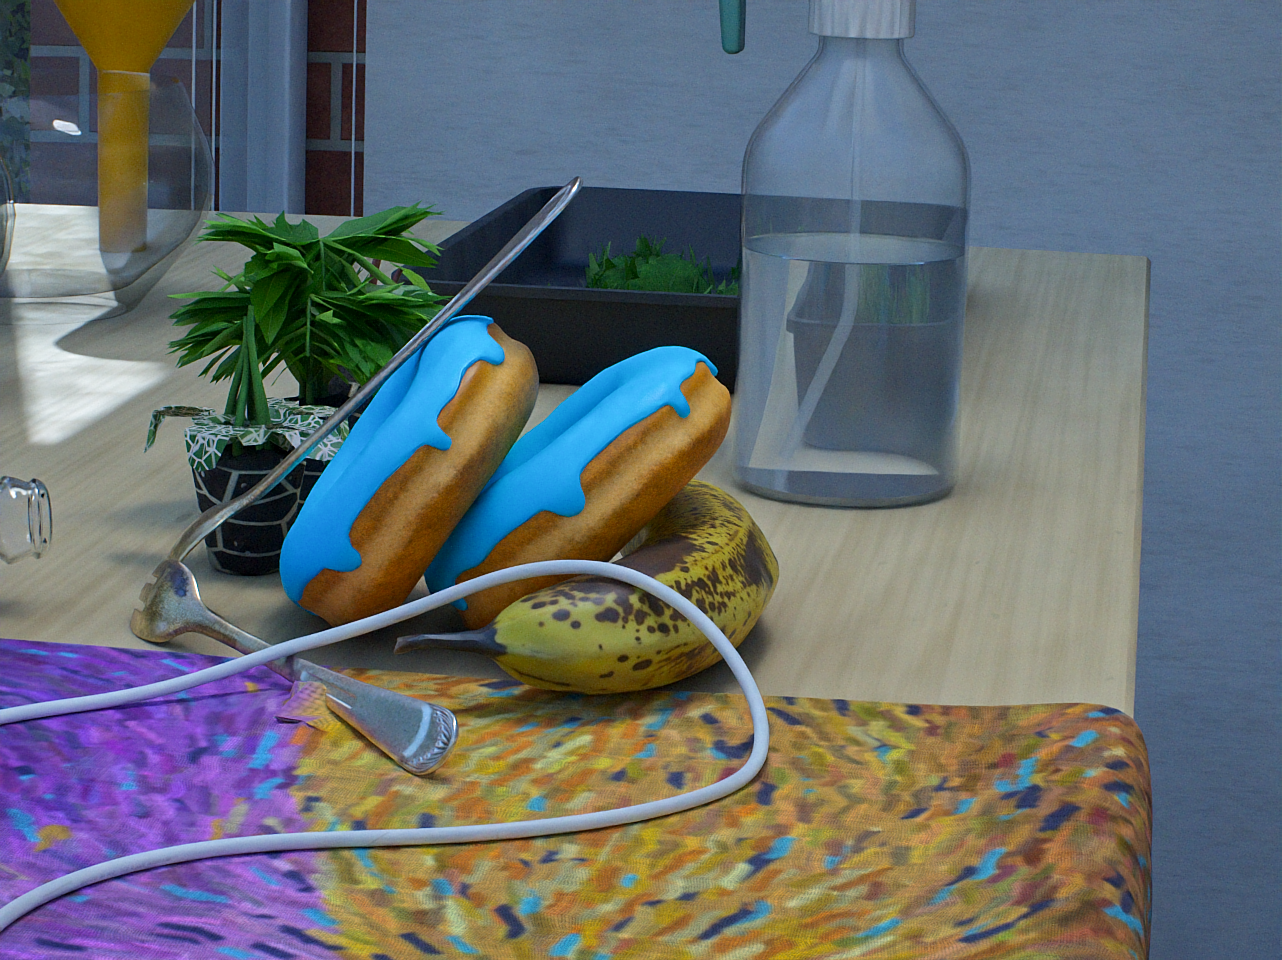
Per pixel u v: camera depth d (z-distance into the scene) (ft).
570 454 2.680
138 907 2.118
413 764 2.428
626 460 2.686
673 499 2.904
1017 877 2.203
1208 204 8.369
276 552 3.023
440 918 2.122
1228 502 8.536
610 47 8.513
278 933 2.082
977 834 2.308
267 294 3.137
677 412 2.716
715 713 2.614
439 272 4.214
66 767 2.412
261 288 3.142
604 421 2.693
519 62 8.558
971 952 2.071
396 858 2.238
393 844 2.258
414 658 2.760
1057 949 2.064
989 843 2.284
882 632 2.891
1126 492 3.499
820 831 2.325
